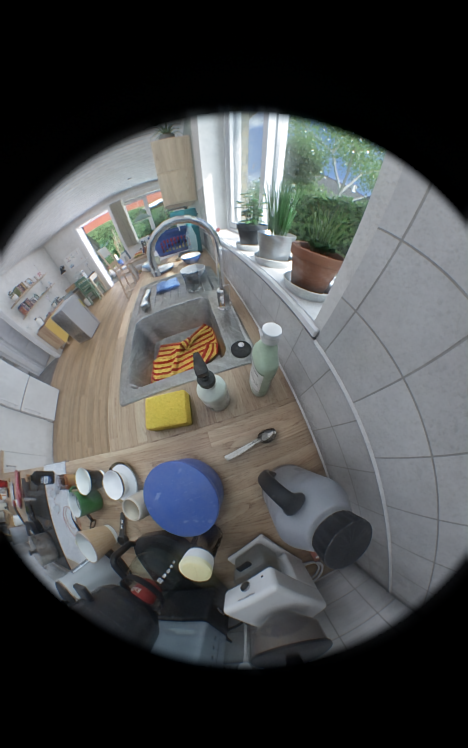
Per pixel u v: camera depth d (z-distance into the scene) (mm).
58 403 1216
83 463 275
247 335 456
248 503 280
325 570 176
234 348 427
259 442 324
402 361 93
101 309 2083
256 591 88
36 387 793
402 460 103
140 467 299
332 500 122
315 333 222
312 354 253
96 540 127
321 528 94
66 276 1314
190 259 684
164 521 189
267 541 224
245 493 289
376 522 131
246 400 377
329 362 213
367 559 122
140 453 314
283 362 391
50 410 1019
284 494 134
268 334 188
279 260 290
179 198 449
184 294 577
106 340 1656
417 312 60
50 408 1026
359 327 134
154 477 224
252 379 330
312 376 277
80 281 1519
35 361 1229
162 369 599
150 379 544
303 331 254
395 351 98
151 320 548
